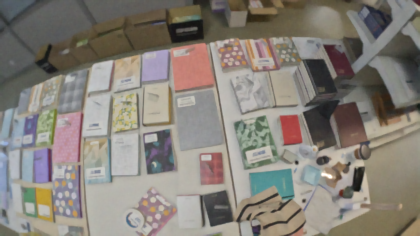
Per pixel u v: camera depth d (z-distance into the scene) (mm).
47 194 783
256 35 1862
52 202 775
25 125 909
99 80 995
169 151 865
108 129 909
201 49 1045
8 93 1743
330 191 805
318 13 2030
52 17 1316
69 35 1637
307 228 752
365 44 749
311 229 748
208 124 917
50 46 1599
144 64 1020
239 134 883
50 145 899
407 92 601
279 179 811
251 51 1051
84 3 1335
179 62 1017
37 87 1027
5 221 782
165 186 840
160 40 1756
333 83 833
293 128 872
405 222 1109
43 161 822
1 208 819
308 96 883
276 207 783
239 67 1011
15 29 1161
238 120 940
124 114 931
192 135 900
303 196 807
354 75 841
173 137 918
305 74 883
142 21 1711
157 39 1734
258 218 730
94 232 751
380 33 669
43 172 800
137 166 842
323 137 835
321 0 2147
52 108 981
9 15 964
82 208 788
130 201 814
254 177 817
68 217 765
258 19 1893
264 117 909
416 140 1423
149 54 1043
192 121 923
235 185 836
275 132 916
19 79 1808
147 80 983
